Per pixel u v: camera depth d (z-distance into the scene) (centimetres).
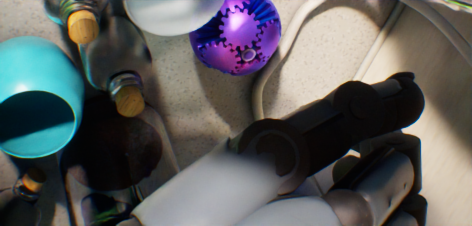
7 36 46.8
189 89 54.3
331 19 55.2
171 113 55.0
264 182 20.7
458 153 48.8
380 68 57.4
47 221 56.9
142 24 49.9
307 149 21.9
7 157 52.1
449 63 51.2
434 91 51.9
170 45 51.6
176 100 54.5
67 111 48.9
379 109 23.6
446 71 51.3
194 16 48.1
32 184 50.8
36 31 47.4
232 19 46.4
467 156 48.0
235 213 19.7
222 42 46.5
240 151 21.1
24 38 45.8
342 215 20.9
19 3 45.8
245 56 47.0
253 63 47.6
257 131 21.5
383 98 23.9
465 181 47.7
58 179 54.9
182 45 51.9
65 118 48.8
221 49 46.7
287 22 53.9
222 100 56.0
